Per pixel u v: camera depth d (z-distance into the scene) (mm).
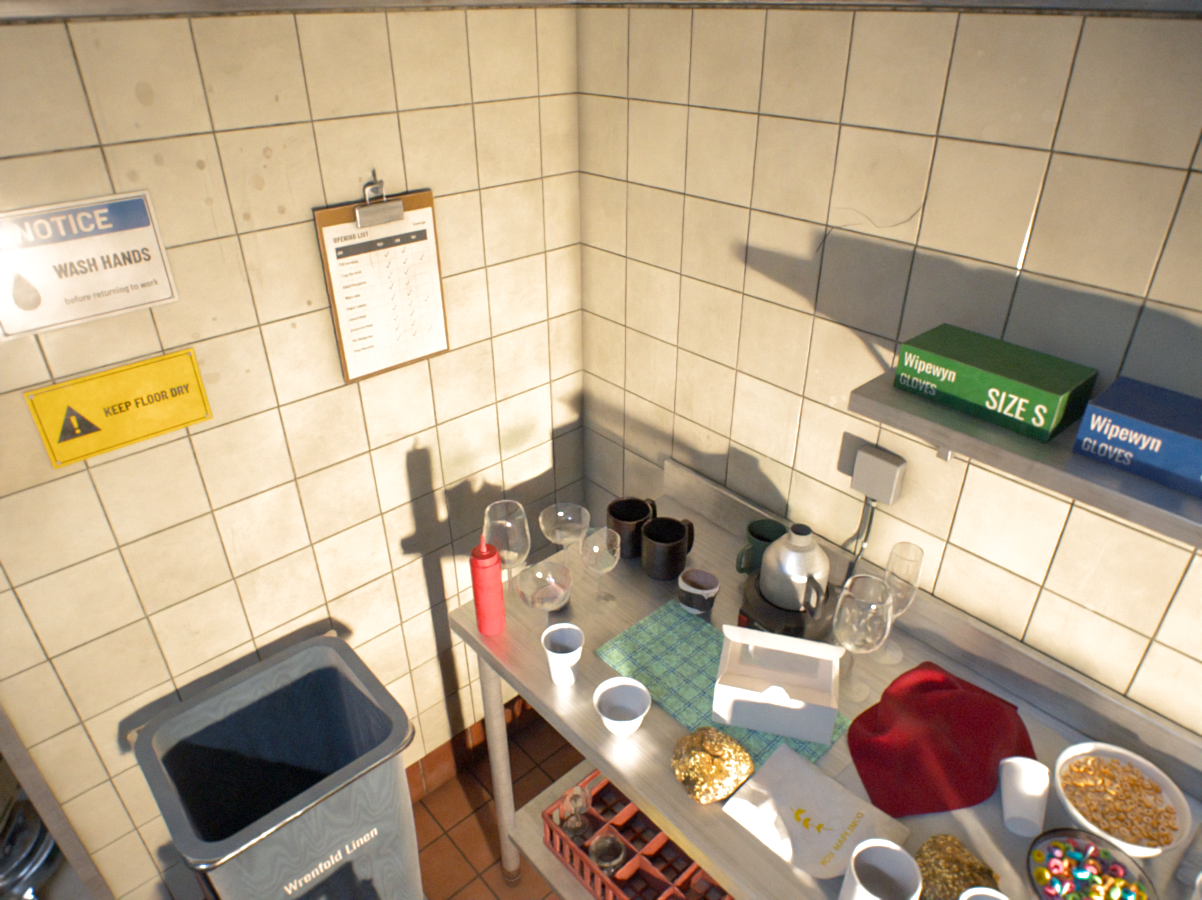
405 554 1702
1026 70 951
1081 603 1133
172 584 1358
